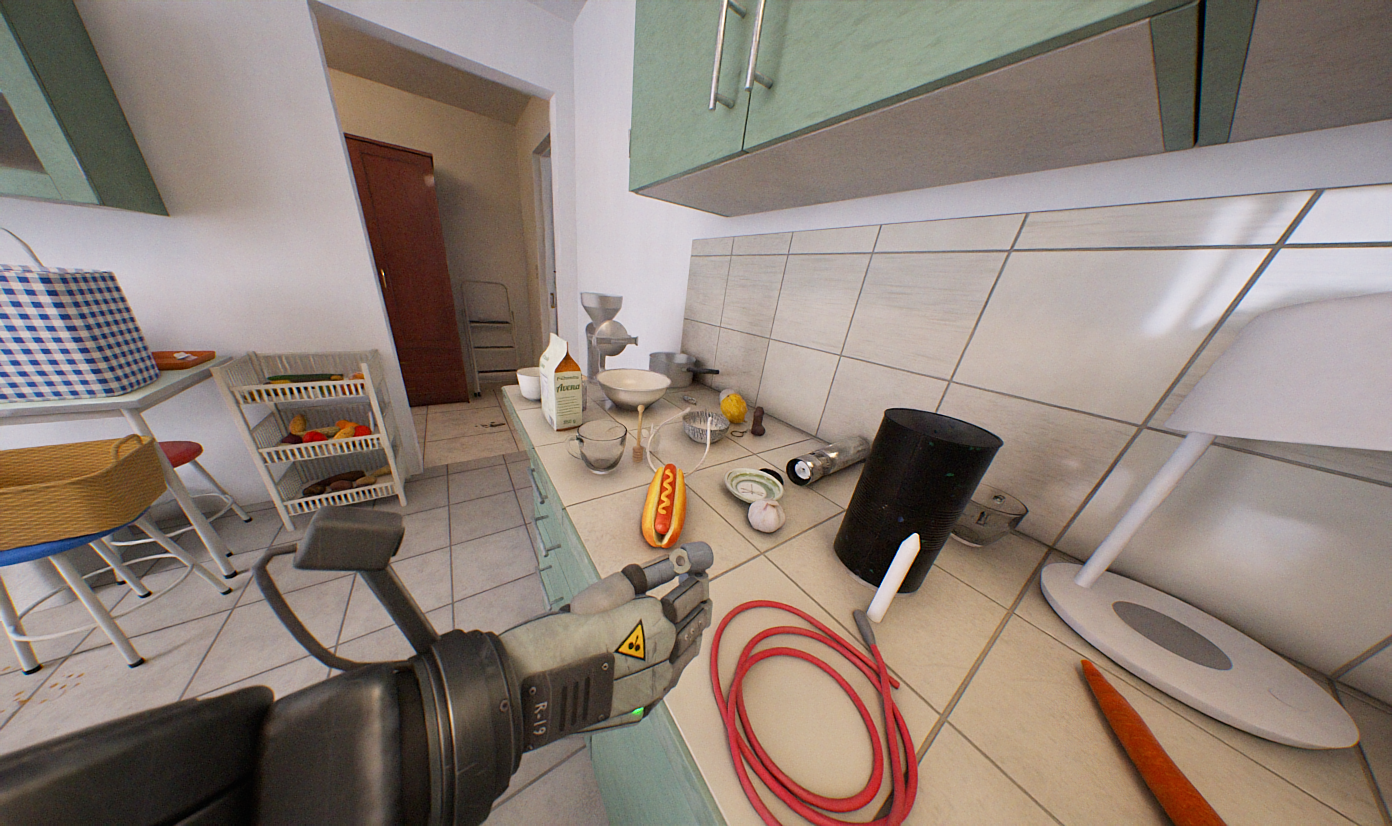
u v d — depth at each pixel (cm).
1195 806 21.5
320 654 10.7
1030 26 24.3
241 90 118.2
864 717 26.2
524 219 298.4
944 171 47.8
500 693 12.1
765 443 72.9
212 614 113.5
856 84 34.3
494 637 14.2
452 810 10.3
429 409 284.8
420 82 223.8
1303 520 33.2
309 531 10.6
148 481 97.7
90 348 90.6
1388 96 25.7
